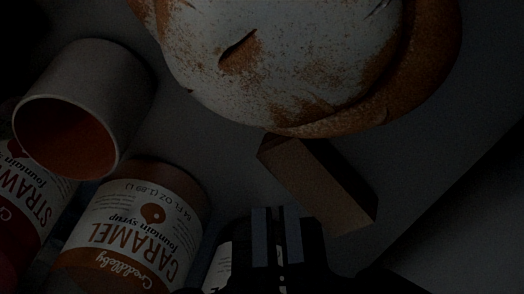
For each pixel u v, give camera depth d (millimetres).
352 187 577
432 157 563
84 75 518
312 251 239
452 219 597
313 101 425
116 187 608
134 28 548
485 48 492
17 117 529
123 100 528
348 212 583
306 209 591
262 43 400
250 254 241
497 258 499
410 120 545
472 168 610
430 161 566
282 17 387
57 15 557
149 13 467
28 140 547
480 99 519
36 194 564
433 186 582
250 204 644
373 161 579
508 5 468
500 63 497
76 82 512
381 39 400
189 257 608
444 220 611
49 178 579
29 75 604
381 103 470
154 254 568
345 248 653
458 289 528
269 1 384
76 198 693
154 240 575
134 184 606
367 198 589
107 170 544
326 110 437
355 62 404
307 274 218
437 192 585
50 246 753
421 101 474
